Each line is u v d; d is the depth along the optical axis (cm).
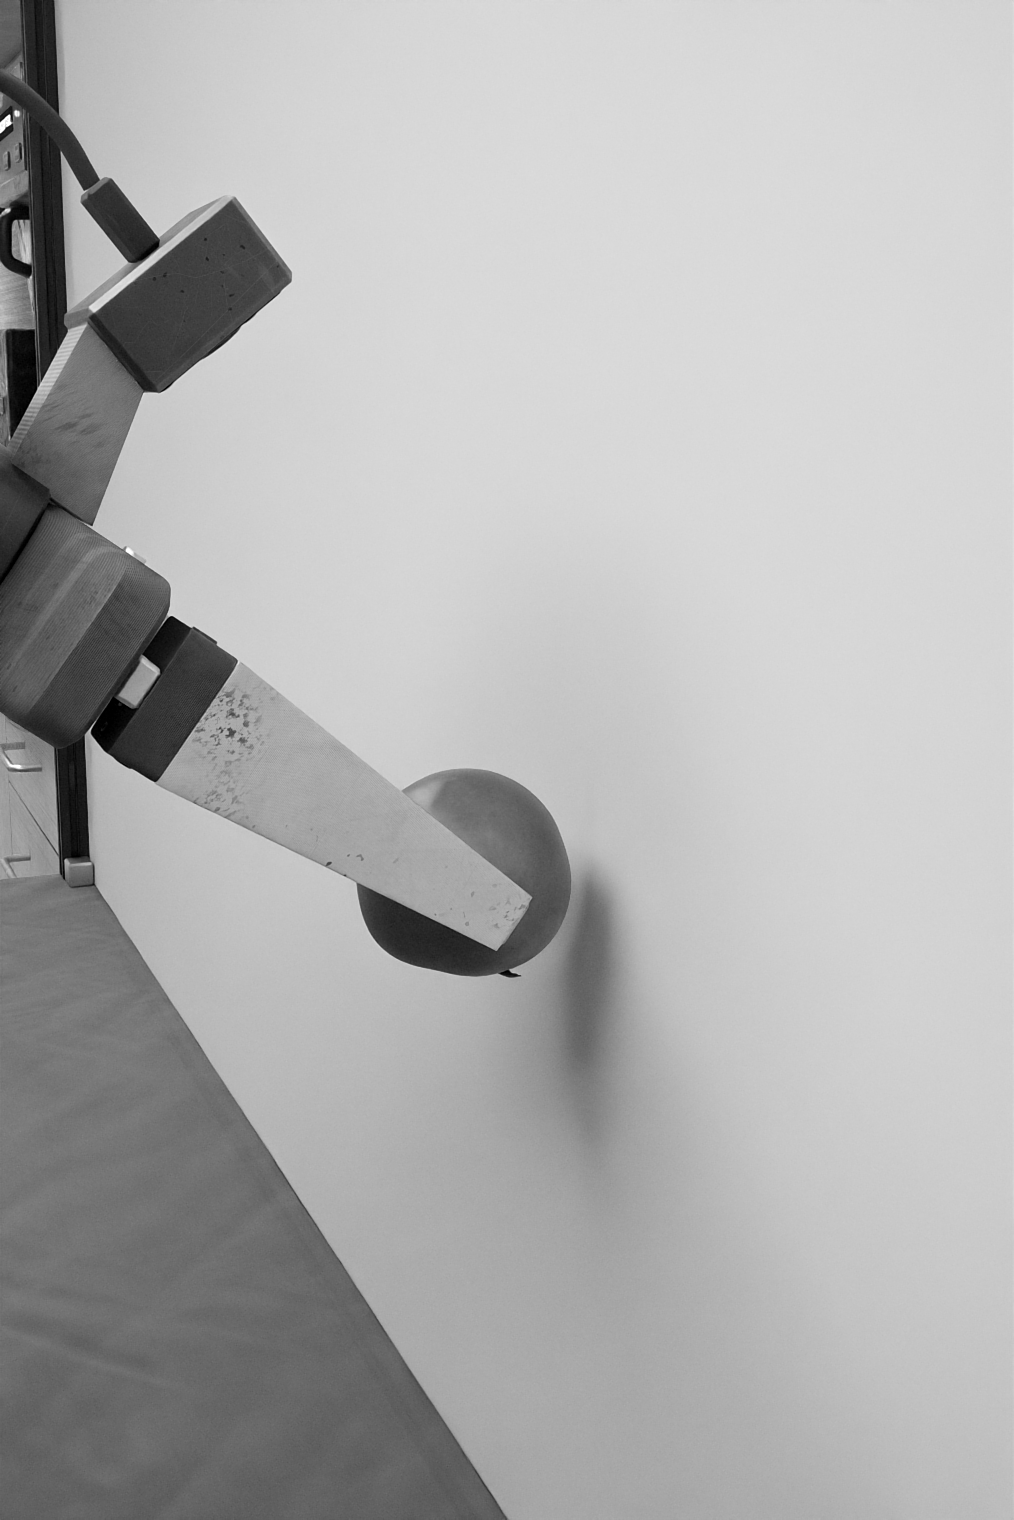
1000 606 29.4
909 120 30.6
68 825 121.8
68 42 106.3
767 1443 39.0
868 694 33.1
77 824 122.4
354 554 61.8
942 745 31.1
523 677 48.5
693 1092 41.0
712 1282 40.8
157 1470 57.0
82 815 122.1
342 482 62.4
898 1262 33.7
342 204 60.0
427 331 53.4
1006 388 28.8
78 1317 66.1
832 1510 36.6
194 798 34.8
